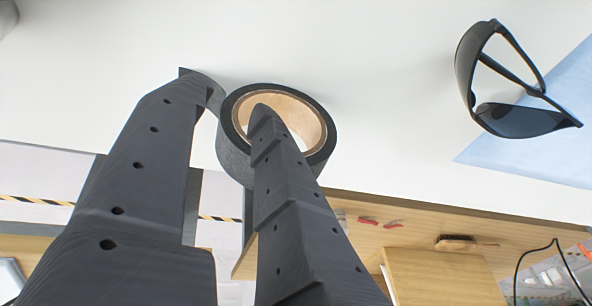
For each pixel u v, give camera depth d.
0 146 1.376
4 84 0.218
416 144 0.311
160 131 0.064
